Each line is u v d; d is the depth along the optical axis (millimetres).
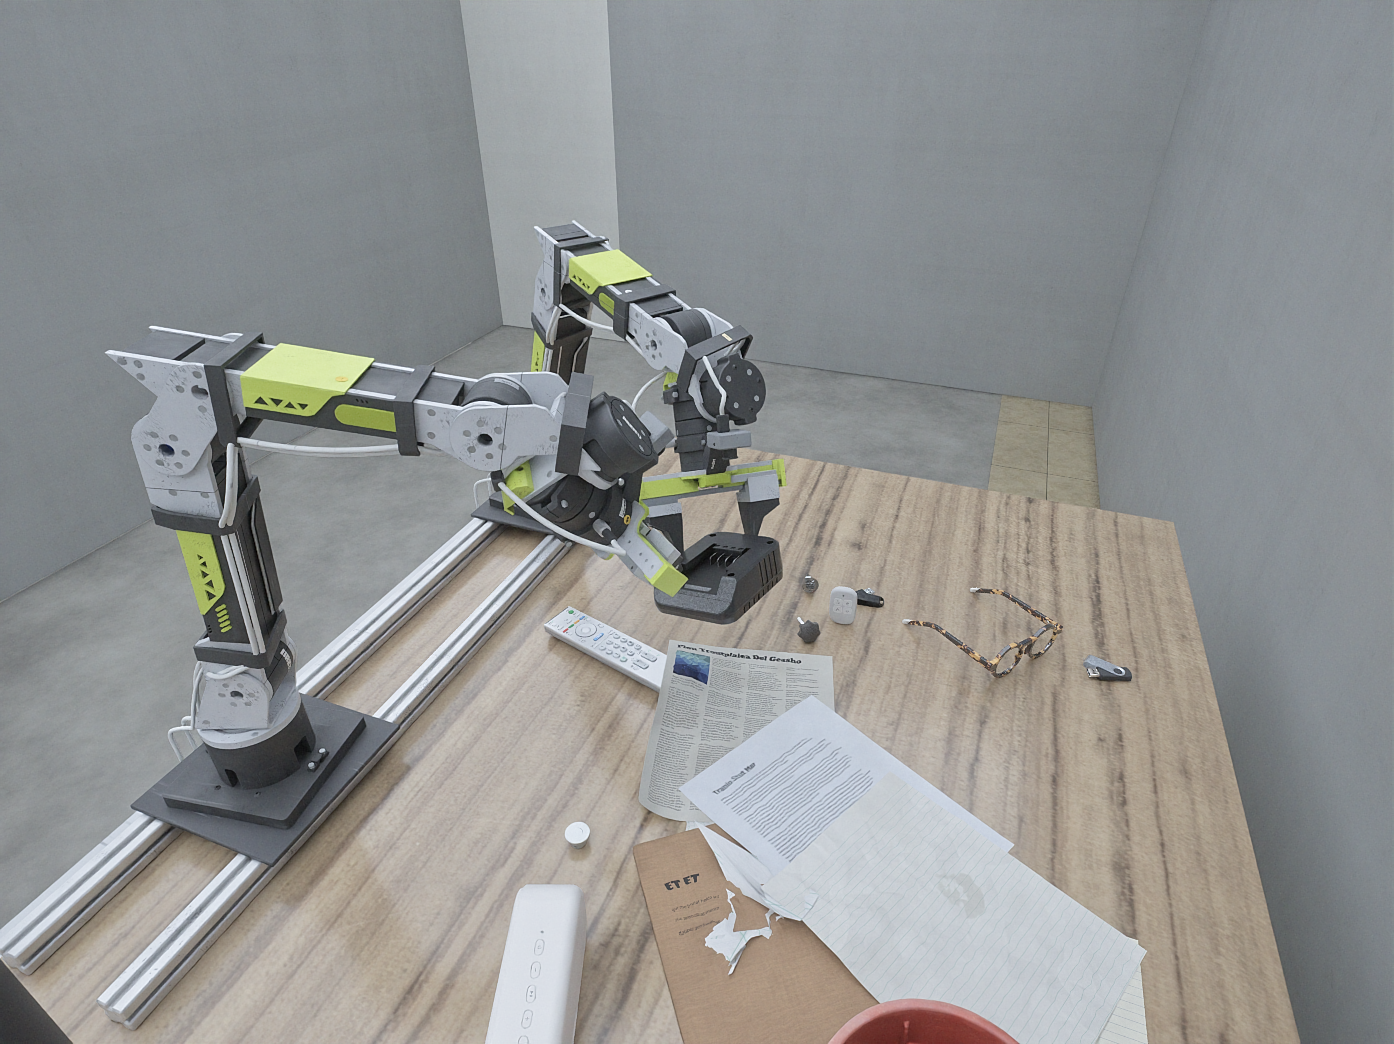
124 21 2492
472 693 988
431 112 3826
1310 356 1318
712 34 3530
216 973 698
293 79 3091
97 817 1817
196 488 635
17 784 1895
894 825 825
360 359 639
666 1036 656
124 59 2513
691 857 791
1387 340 1072
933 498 1391
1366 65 1336
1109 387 3343
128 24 2504
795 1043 647
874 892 756
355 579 2587
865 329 3948
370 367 638
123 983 662
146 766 1941
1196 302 2160
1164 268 2698
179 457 614
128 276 2654
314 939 724
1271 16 2001
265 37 2947
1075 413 3678
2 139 2257
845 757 901
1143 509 2276
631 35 3655
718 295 4140
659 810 835
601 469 634
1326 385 1233
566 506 641
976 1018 518
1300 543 1209
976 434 3495
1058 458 3302
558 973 620
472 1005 676
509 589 1118
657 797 848
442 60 3828
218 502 645
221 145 2869
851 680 1008
